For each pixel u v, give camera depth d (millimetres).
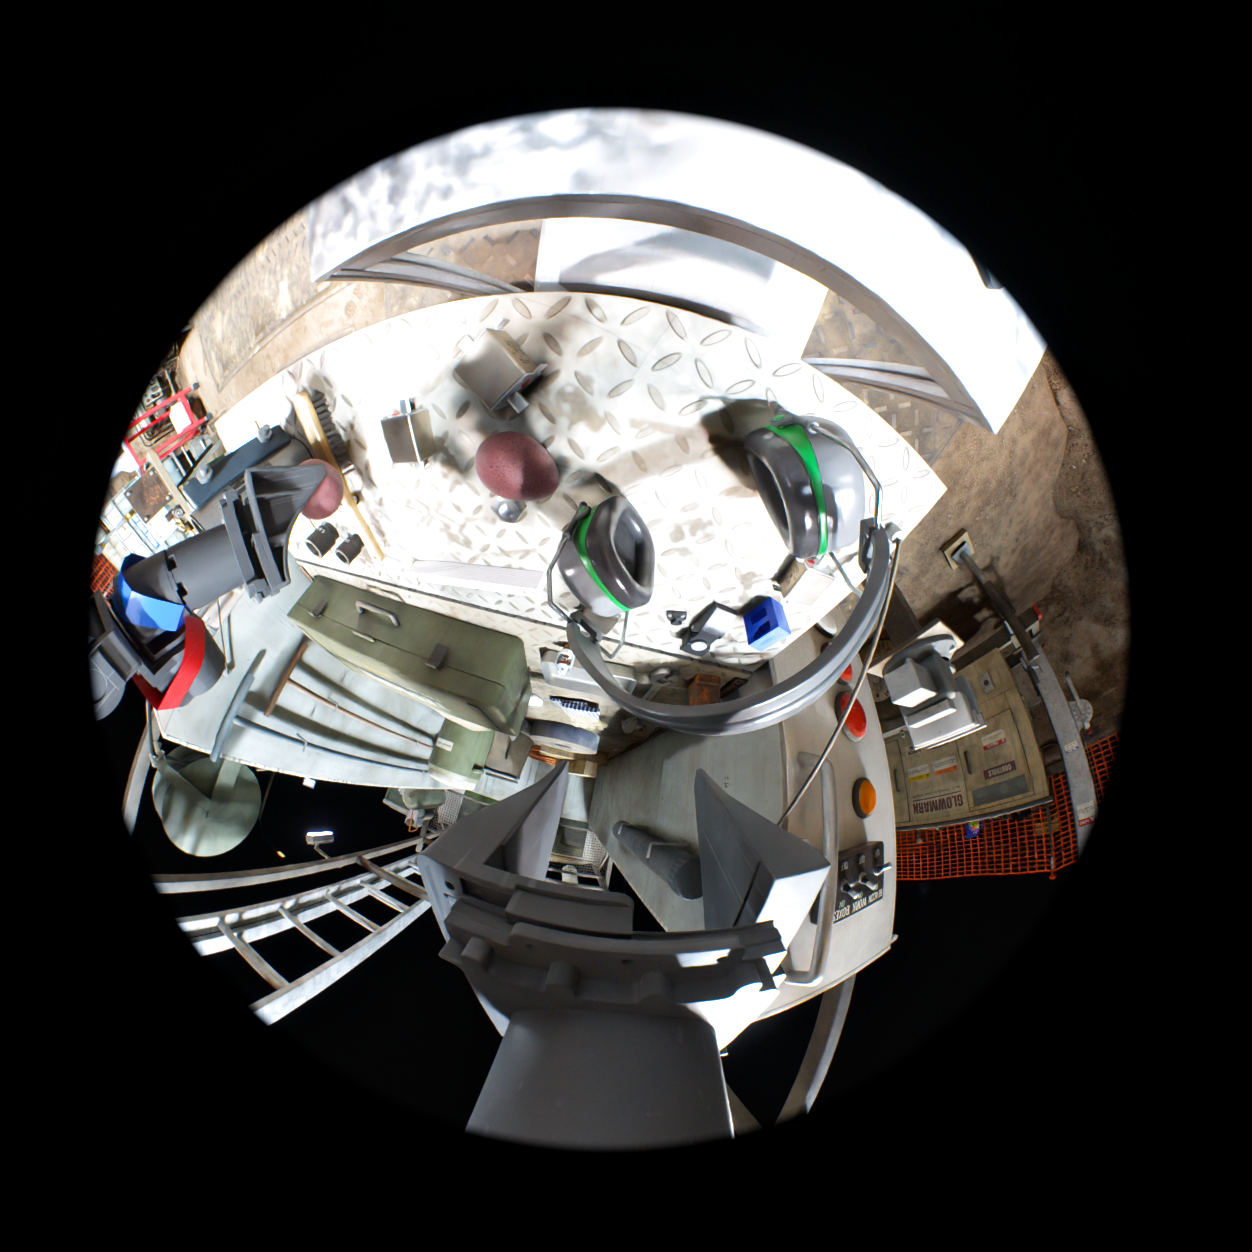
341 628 388
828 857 188
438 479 228
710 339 104
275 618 366
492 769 1372
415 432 160
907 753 959
